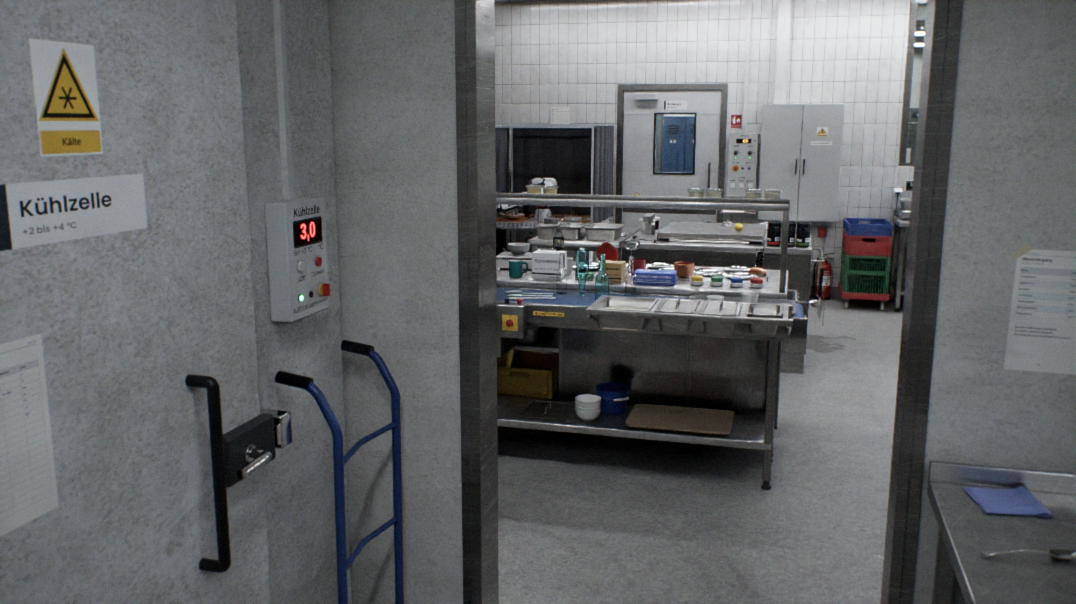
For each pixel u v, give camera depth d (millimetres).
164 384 1800
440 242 2600
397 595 2734
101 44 1591
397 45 2528
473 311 2605
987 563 1894
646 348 5043
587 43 9729
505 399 5191
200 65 1857
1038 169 2169
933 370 2313
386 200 2620
